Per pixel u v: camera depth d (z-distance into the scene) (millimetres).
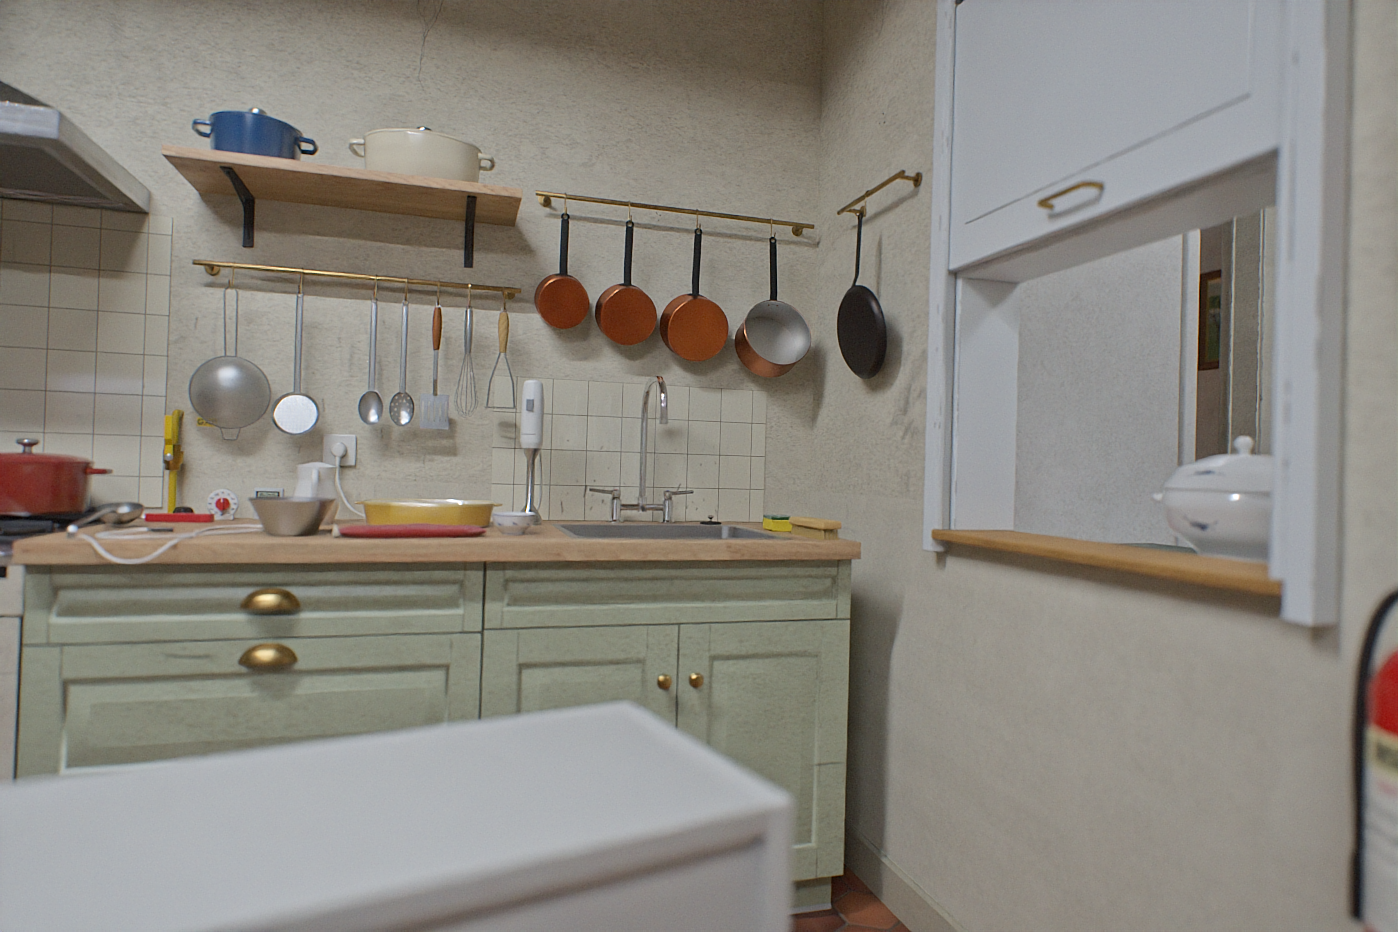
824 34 2563
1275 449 1074
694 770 827
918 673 1943
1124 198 1350
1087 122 1431
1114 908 1362
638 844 679
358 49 2184
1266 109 1117
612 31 2381
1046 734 1527
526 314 2309
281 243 2130
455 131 2255
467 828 683
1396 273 985
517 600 1737
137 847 634
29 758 1483
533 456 2131
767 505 2516
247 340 2106
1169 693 1272
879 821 2093
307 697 1616
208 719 1567
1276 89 1105
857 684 2227
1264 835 1119
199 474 2074
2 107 1539
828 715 1938
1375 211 1009
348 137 2177
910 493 2001
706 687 1851
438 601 1689
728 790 779
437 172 2012
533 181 2315
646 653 1812
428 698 1682
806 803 1927
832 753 1940
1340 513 1037
